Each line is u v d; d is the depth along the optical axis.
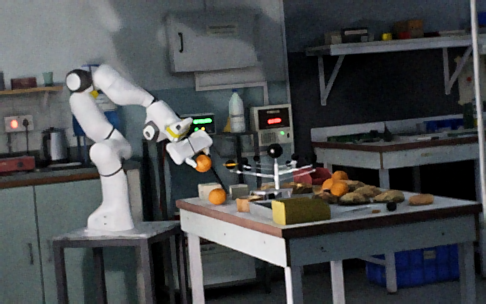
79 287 5.707
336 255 3.566
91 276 5.727
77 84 4.514
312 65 6.696
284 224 3.556
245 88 6.555
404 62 6.909
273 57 6.607
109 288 5.762
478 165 6.121
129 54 6.304
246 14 6.418
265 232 3.621
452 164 7.060
